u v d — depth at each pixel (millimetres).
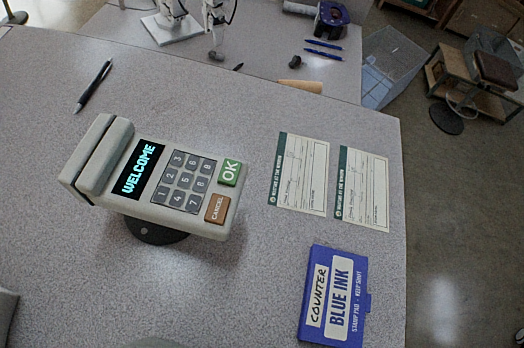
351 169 449
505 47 2020
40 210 343
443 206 1764
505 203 1864
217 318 315
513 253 1661
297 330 321
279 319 324
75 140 402
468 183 1898
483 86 1827
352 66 874
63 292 300
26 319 277
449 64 2095
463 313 1420
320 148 461
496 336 1364
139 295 314
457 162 1983
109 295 309
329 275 343
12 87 434
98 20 820
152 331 298
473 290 1496
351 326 315
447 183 1866
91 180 247
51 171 372
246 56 821
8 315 264
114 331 291
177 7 753
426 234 1641
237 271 346
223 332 309
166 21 814
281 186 414
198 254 349
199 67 516
